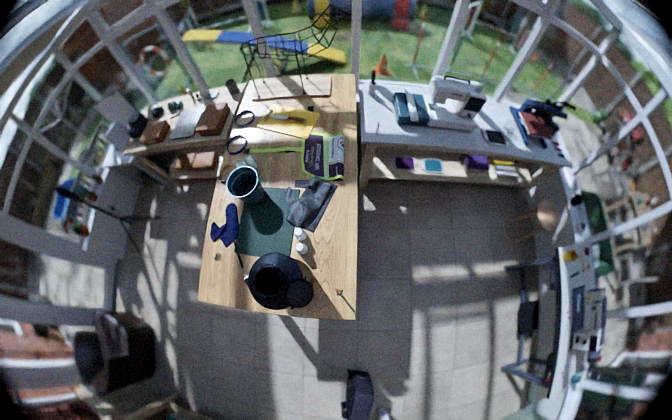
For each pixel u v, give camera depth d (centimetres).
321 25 317.1
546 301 144.3
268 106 133.0
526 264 141.8
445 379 141.5
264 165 117.2
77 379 71.4
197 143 132.3
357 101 169.2
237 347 161.1
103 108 132.8
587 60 214.4
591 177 198.1
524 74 277.7
